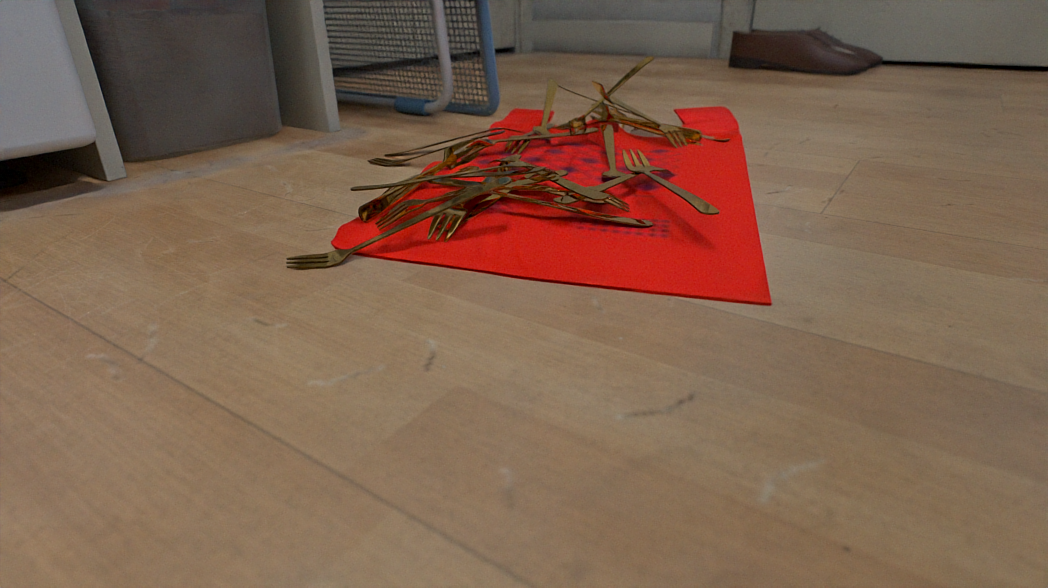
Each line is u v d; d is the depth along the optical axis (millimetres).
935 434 231
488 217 432
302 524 195
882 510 197
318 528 193
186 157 646
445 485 209
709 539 187
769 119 803
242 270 376
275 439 232
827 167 581
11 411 250
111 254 402
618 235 409
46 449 228
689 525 192
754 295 333
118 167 567
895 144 665
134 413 248
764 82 1130
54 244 420
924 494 203
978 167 575
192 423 241
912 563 179
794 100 940
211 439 232
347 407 250
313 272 372
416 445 228
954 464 216
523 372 271
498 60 1564
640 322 311
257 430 237
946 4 1260
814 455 221
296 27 716
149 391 261
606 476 212
